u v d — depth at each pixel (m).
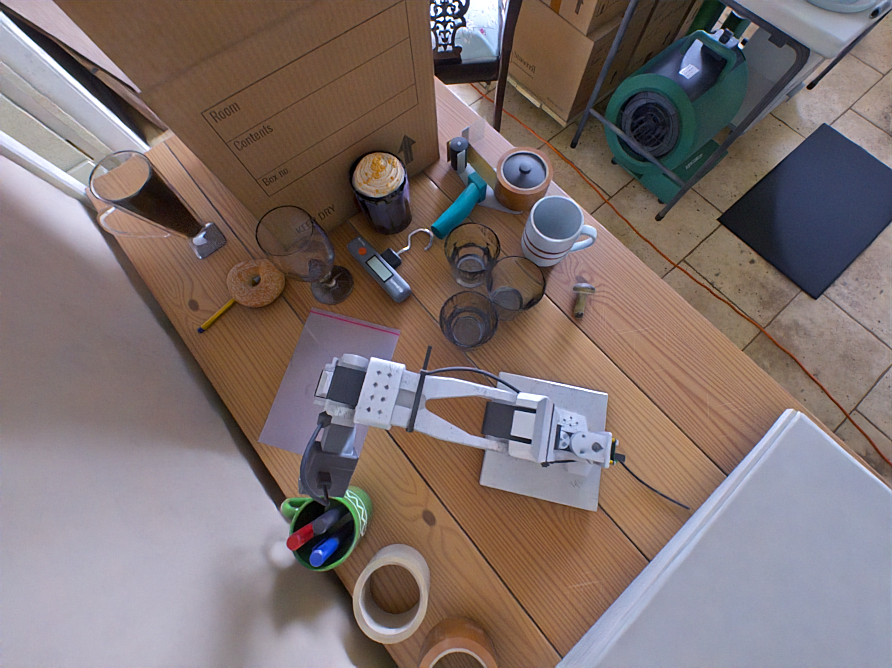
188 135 0.361
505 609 0.461
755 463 0.475
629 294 0.579
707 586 0.437
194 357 0.561
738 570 0.441
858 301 1.388
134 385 0.432
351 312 0.577
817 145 1.581
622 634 0.424
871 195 1.511
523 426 0.271
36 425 0.297
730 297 1.400
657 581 0.439
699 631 0.424
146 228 0.626
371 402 0.270
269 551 0.429
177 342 0.594
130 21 0.268
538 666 0.444
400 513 0.494
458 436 0.282
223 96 0.355
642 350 0.553
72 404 0.341
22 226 0.464
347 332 0.568
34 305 0.387
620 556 0.476
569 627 0.455
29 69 1.107
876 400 1.284
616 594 0.464
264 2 0.315
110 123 1.334
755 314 1.379
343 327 0.570
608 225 1.496
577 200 1.531
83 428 0.333
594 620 0.457
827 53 0.801
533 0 1.290
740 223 1.479
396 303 0.580
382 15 0.392
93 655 0.226
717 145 1.442
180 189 0.647
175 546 0.328
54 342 0.375
